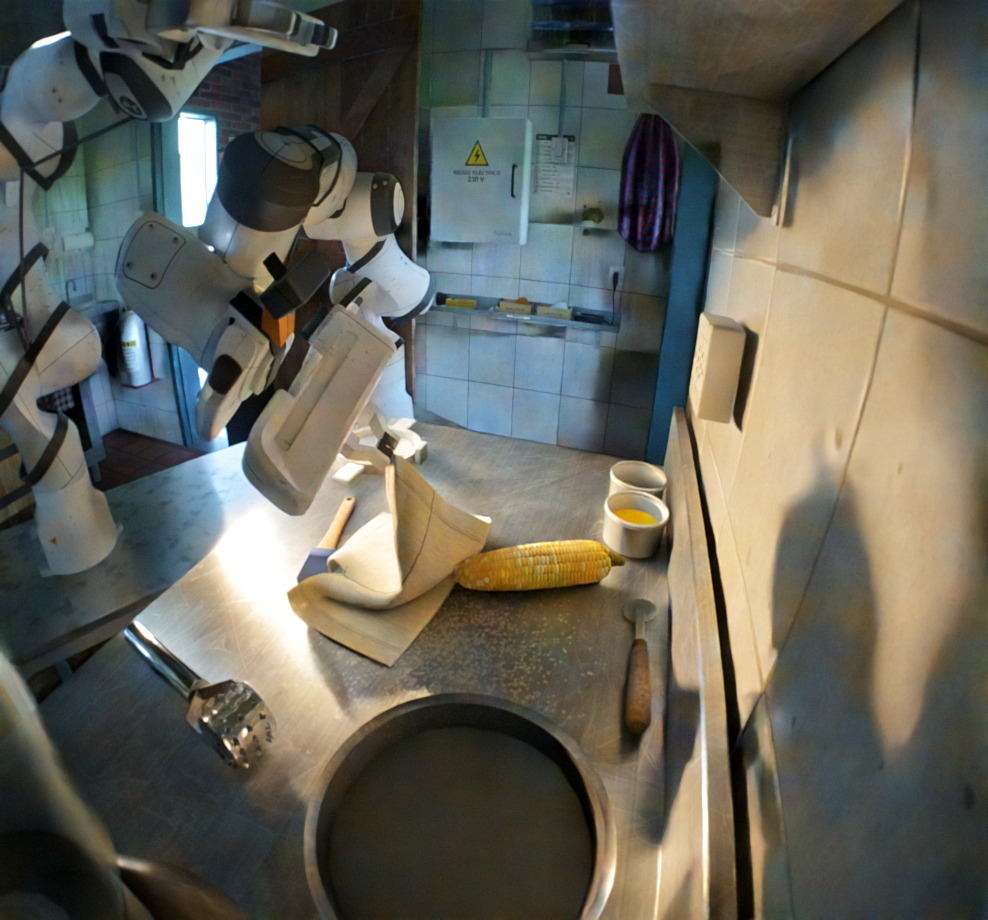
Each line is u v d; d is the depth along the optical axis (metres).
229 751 0.294
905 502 0.144
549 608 0.514
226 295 0.373
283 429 0.396
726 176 0.320
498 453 0.836
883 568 0.152
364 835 0.233
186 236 0.368
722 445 0.490
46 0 1.229
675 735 0.341
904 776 0.109
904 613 0.132
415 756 0.281
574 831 0.243
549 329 1.915
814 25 0.164
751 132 0.303
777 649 0.245
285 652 0.430
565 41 1.421
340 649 0.442
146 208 2.256
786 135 0.285
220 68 3.127
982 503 0.101
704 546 0.444
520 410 2.071
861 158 0.191
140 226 0.343
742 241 0.479
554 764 0.279
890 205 0.164
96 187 2.313
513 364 2.008
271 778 0.317
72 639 0.572
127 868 0.130
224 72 3.179
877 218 0.177
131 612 0.647
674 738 0.342
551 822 0.246
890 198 0.164
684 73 0.277
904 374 0.152
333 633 0.453
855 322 0.200
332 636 0.449
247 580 0.511
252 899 0.237
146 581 0.689
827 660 0.182
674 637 0.439
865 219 0.189
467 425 2.169
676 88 0.307
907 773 0.108
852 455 0.192
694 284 1.607
